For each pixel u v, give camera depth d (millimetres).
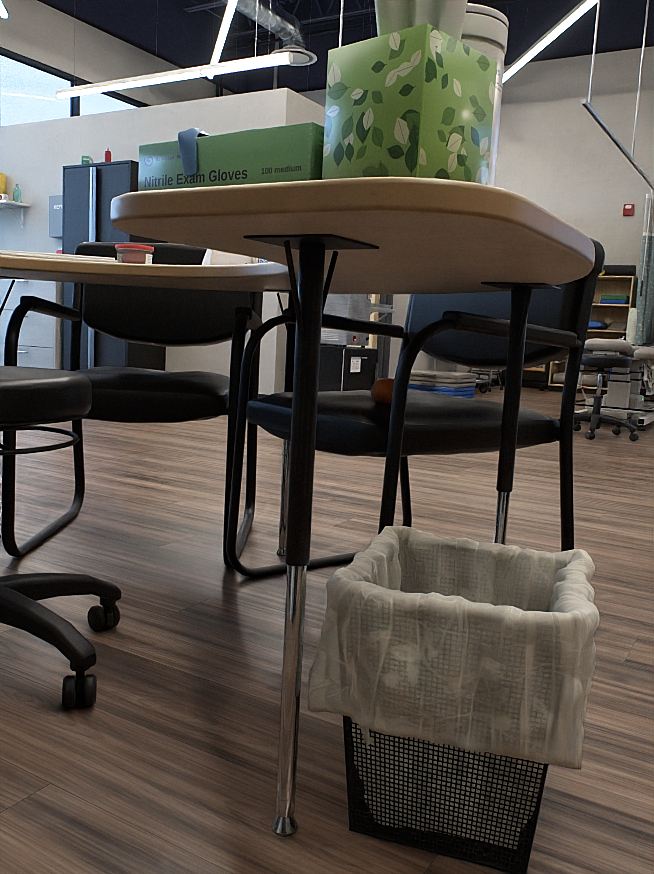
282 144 750
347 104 699
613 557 2267
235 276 1621
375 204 636
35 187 7132
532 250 841
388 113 669
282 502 2093
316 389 878
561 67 9930
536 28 10043
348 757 943
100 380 1900
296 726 933
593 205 9885
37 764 1069
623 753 1178
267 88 12207
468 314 1435
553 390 9980
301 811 995
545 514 2788
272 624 1618
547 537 2460
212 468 3344
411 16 694
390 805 937
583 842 963
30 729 1158
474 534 2450
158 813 976
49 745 1118
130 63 10266
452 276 1256
